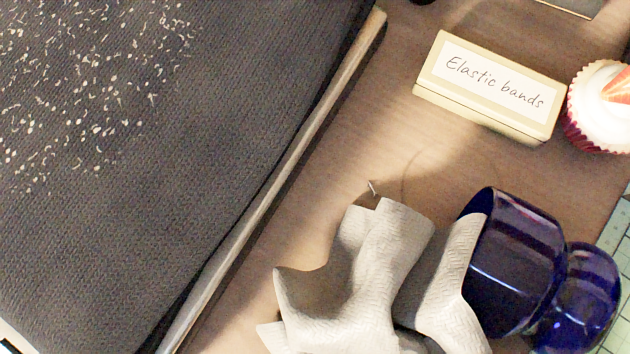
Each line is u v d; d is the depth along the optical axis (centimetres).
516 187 40.6
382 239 33.1
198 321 34.9
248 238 35.8
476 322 29.1
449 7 45.9
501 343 36.6
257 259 39.1
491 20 45.5
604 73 38.0
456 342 29.0
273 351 34.8
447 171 41.1
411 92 43.4
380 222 34.0
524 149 41.6
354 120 42.7
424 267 33.7
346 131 42.4
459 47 40.9
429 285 31.9
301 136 37.7
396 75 43.9
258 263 39.0
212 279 34.4
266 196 36.3
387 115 42.8
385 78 43.9
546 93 39.5
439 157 41.5
